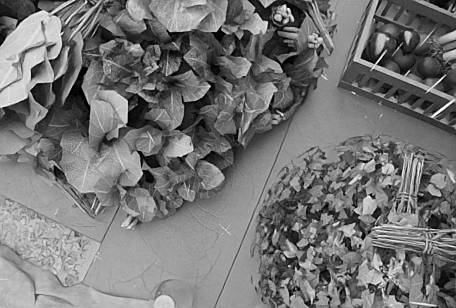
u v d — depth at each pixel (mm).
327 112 961
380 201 576
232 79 768
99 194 704
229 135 848
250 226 875
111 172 691
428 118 935
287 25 837
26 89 527
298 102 834
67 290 818
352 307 552
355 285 518
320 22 840
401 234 460
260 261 852
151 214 818
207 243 863
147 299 826
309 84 958
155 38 721
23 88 527
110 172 690
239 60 717
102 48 645
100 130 645
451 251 450
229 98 759
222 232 871
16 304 791
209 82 753
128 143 674
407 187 561
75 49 572
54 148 777
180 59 692
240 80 758
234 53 765
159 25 658
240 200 893
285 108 886
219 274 843
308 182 660
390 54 865
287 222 775
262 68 799
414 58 924
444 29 1044
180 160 790
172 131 712
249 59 725
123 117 638
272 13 762
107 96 627
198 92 696
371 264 500
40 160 818
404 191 550
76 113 658
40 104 568
